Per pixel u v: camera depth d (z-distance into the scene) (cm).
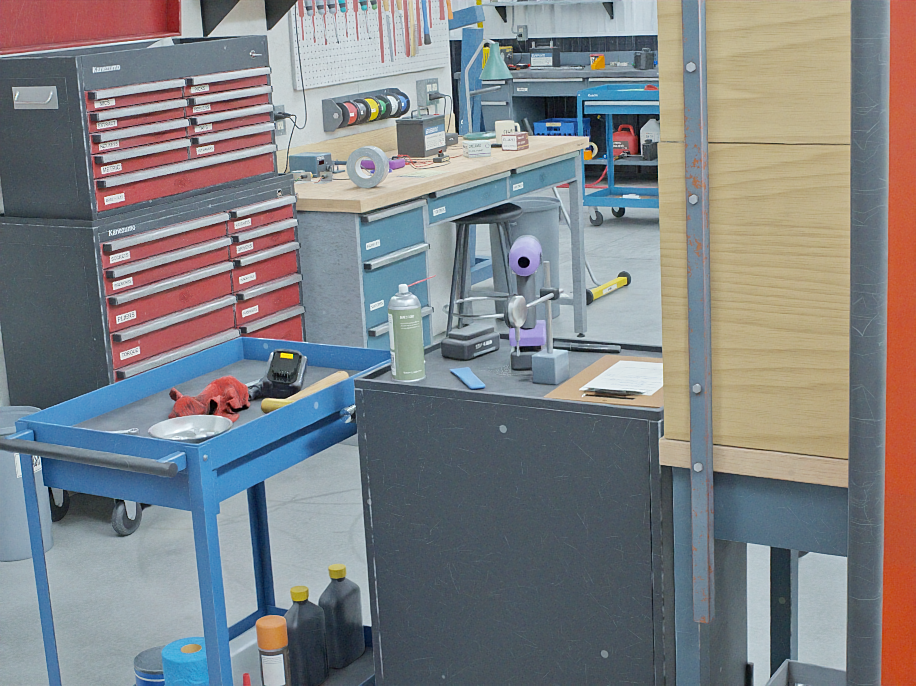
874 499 102.7
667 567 275.8
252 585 435.5
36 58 450.2
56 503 492.6
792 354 236.9
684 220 240.8
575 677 289.0
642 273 831.2
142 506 505.9
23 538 462.4
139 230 465.9
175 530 482.2
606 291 777.1
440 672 305.1
